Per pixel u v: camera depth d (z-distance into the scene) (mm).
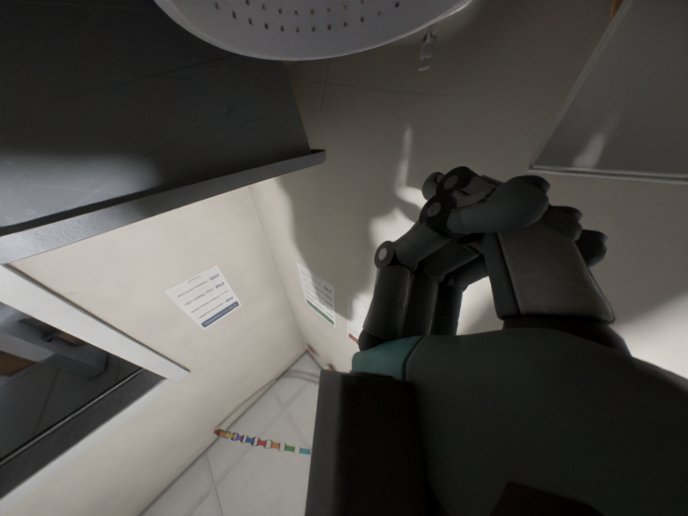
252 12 80
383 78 193
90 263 438
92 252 433
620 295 143
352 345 704
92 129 84
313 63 242
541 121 131
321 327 893
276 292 1037
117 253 470
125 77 87
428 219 60
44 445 562
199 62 107
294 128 169
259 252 835
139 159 100
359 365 62
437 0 71
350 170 294
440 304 82
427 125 187
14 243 69
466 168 70
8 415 1396
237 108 130
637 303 138
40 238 73
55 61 72
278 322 1172
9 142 69
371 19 89
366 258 379
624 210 122
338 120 262
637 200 116
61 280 410
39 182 77
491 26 125
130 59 87
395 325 69
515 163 153
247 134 140
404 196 249
